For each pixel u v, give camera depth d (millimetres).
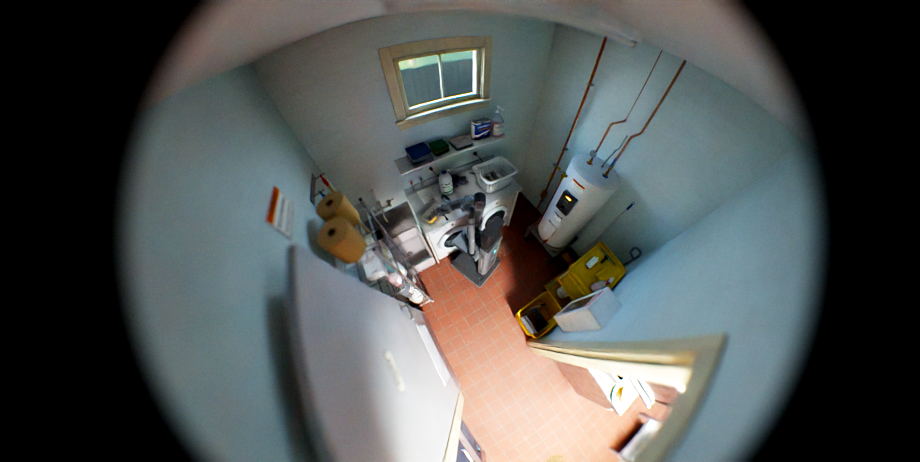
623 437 1296
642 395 672
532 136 2373
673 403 232
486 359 1979
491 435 1502
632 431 1313
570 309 1302
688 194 992
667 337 463
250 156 486
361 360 549
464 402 1715
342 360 455
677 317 499
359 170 1533
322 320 467
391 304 1211
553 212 2001
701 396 188
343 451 240
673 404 230
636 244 1658
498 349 2038
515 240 2813
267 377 269
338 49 735
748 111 398
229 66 292
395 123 1385
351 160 1411
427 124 1555
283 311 443
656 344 467
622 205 1651
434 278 2513
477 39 1081
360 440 305
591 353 835
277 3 115
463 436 1244
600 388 1081
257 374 248
